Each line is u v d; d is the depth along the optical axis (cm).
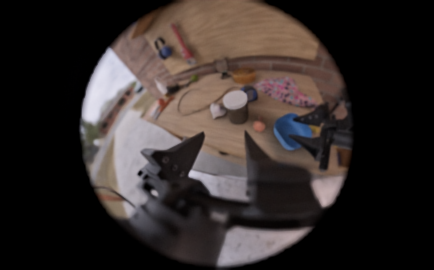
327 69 20.5
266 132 24.8
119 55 59.3
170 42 42.8
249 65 46.4
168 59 58.6
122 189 142.5
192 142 10.4
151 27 30.3
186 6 19.2
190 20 27.2
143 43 45.1
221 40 36.2
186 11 22.0
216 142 29.1
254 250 12.5
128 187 138.8
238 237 17.1
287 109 25.8
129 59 66.1
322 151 9.0
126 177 160.1
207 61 52.7
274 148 21.6
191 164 10.3
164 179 6.5
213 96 43.5
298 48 22.4
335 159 11.8
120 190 143.3
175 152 8.2
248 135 9.0
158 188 5.9
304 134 18.3
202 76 65.9
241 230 18.4
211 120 35.0
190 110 43.9
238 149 25.3
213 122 34.1
